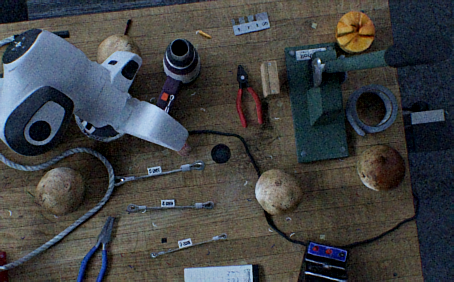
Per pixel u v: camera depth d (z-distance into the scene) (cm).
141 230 148.1
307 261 146.2
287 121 149.9
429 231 239.3
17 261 142.0
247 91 149.8
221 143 149.3
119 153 148.4
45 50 91.0
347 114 149.3
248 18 149.9
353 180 150.2
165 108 141.3
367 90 146.2
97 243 146.8
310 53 149.1
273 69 143.4
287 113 150.0
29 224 147.2
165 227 148.3
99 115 98.9
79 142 148.1
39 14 236.2
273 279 148.9
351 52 147.0
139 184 148.3
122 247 147.8
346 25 146.1
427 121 161.1
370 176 142.9
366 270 149.7
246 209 149.1
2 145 147.4
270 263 149.0
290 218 149.3
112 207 148.0
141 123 99.5
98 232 147.7
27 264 147.0
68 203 140.1
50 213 147.4
